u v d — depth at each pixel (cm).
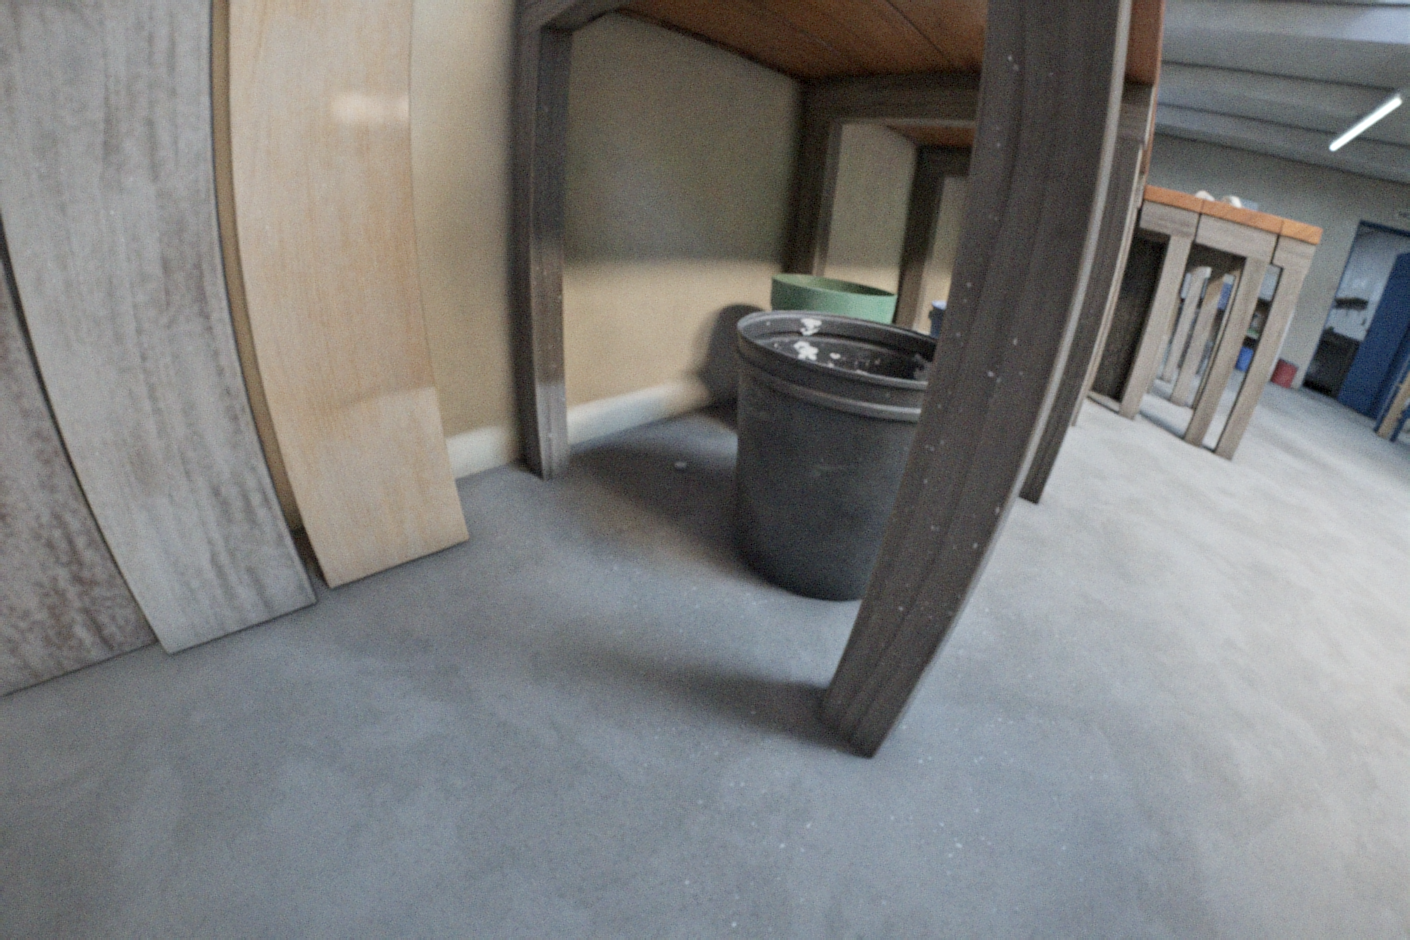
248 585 33.4
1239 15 140.5
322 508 39.3
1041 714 35.1
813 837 26.6
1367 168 214.1
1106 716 33.8
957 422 22.3
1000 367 20.0
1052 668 39.9
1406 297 238.5
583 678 37.9
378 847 21.3
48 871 11.1
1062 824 25.3
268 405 34.0
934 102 63.6
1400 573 48.7
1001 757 31.6
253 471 33.0
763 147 80.2
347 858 20.0
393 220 38.4
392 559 45.6
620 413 81.9
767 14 50.9
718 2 48.4
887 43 54.4
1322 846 17.3
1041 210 16.6
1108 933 17.4
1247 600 46.6
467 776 27.8
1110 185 49.4
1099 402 133.7
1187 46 201.9
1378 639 35.3
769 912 21.8
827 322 59.9
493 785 27.7
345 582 42.0
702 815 27.9
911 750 32.9
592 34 51.0
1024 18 13.9
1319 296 291.3
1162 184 390.9
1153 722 32.2
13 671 18.1
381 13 30.4
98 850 13.4
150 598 26.4
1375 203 225.0
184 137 22.5
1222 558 56.3
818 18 50.1
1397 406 174.6
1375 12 92.4
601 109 57.3
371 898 18.3
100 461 22.6
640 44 56.1
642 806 28.1
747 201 83.0
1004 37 14.8
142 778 18.4
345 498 40.9
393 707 31.5
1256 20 135.2
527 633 41.5
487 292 57.7
